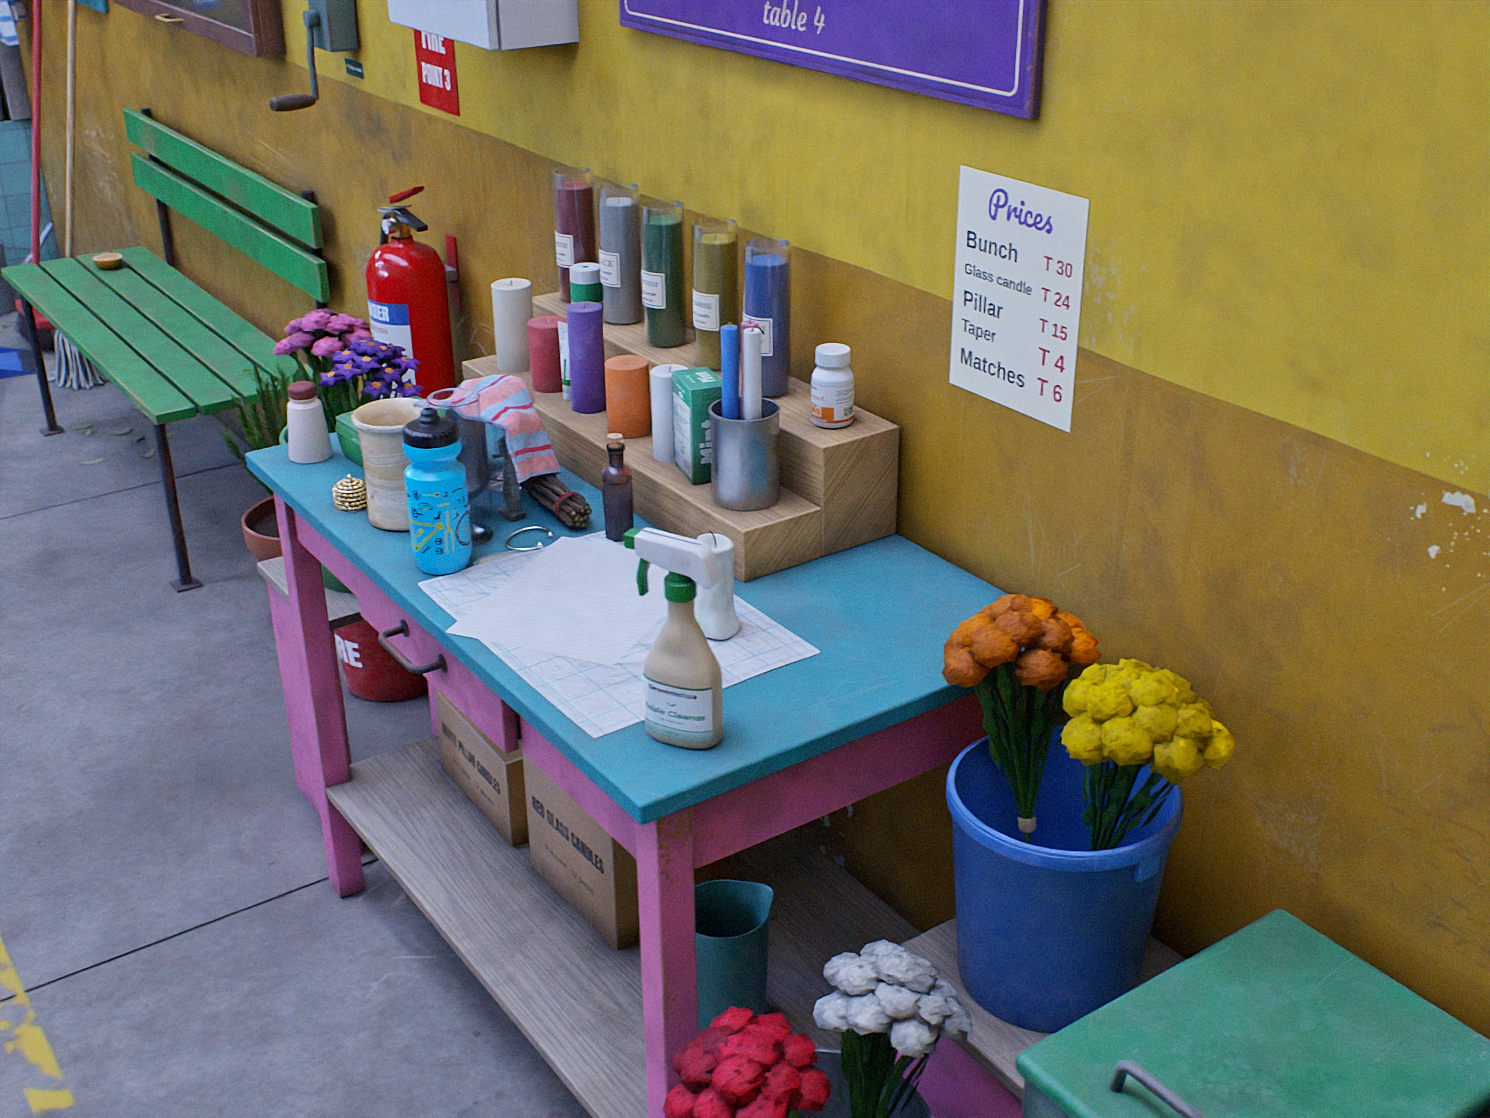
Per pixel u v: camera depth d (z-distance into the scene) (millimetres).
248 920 2663
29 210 5749
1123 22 1619
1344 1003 1558
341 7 3123
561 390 2415
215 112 4003
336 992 2507
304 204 3519
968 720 1878
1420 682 1530
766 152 2167
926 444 2047
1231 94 1535
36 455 4444
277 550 3407
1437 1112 1433
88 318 4056
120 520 4062
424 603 1969
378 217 3322
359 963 2567
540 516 2191
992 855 1679
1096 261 1730
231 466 4365
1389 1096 1450
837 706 1750
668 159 2369
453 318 3144
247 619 3591
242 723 3206
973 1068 1775
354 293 3543
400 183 3186
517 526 2163
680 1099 1578
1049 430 1857
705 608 1865
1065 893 1658
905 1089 1720
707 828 1696
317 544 2355
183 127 4248
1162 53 1589
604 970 2219
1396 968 1642
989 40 1753
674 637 1632
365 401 2615
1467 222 1373
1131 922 1701
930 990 1676
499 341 2481
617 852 2187
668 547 1597
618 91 2434
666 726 1672
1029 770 1786
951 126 1861
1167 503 1736
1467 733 1502
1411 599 1515
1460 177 1367
